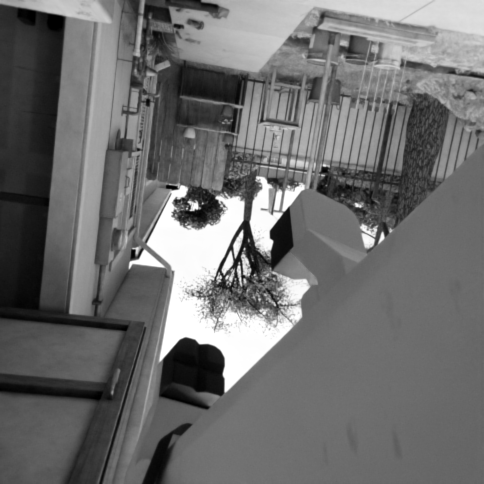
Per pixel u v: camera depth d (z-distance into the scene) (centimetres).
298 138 766.2
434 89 572.8
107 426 210.8
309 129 765.5
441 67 511.4
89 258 389.6
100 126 363.9
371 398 7.0
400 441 6.3
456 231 6.7
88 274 394.7
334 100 637.8
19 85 368.5
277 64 587.3
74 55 305.4
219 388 17.1
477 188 6.7
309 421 8.0
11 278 389.0
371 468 6.6
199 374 17.2
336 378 7.8
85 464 185.8
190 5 371.7
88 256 384.4
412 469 6.0
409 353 6.7
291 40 480.3
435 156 659.4
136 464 16.0
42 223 384.6
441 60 458.1
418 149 654.4
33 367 259.8
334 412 7.5
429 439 6.0
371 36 376.7
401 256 7.5
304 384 8.4
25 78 368.1
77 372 261.1
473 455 5.5
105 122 381.0
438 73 513.8
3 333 294.5
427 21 344.5
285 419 8.5
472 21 331.5
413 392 6.4
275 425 8.7
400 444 6.3
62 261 323.6
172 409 16.9
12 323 310.3
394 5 321.4
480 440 5.4
